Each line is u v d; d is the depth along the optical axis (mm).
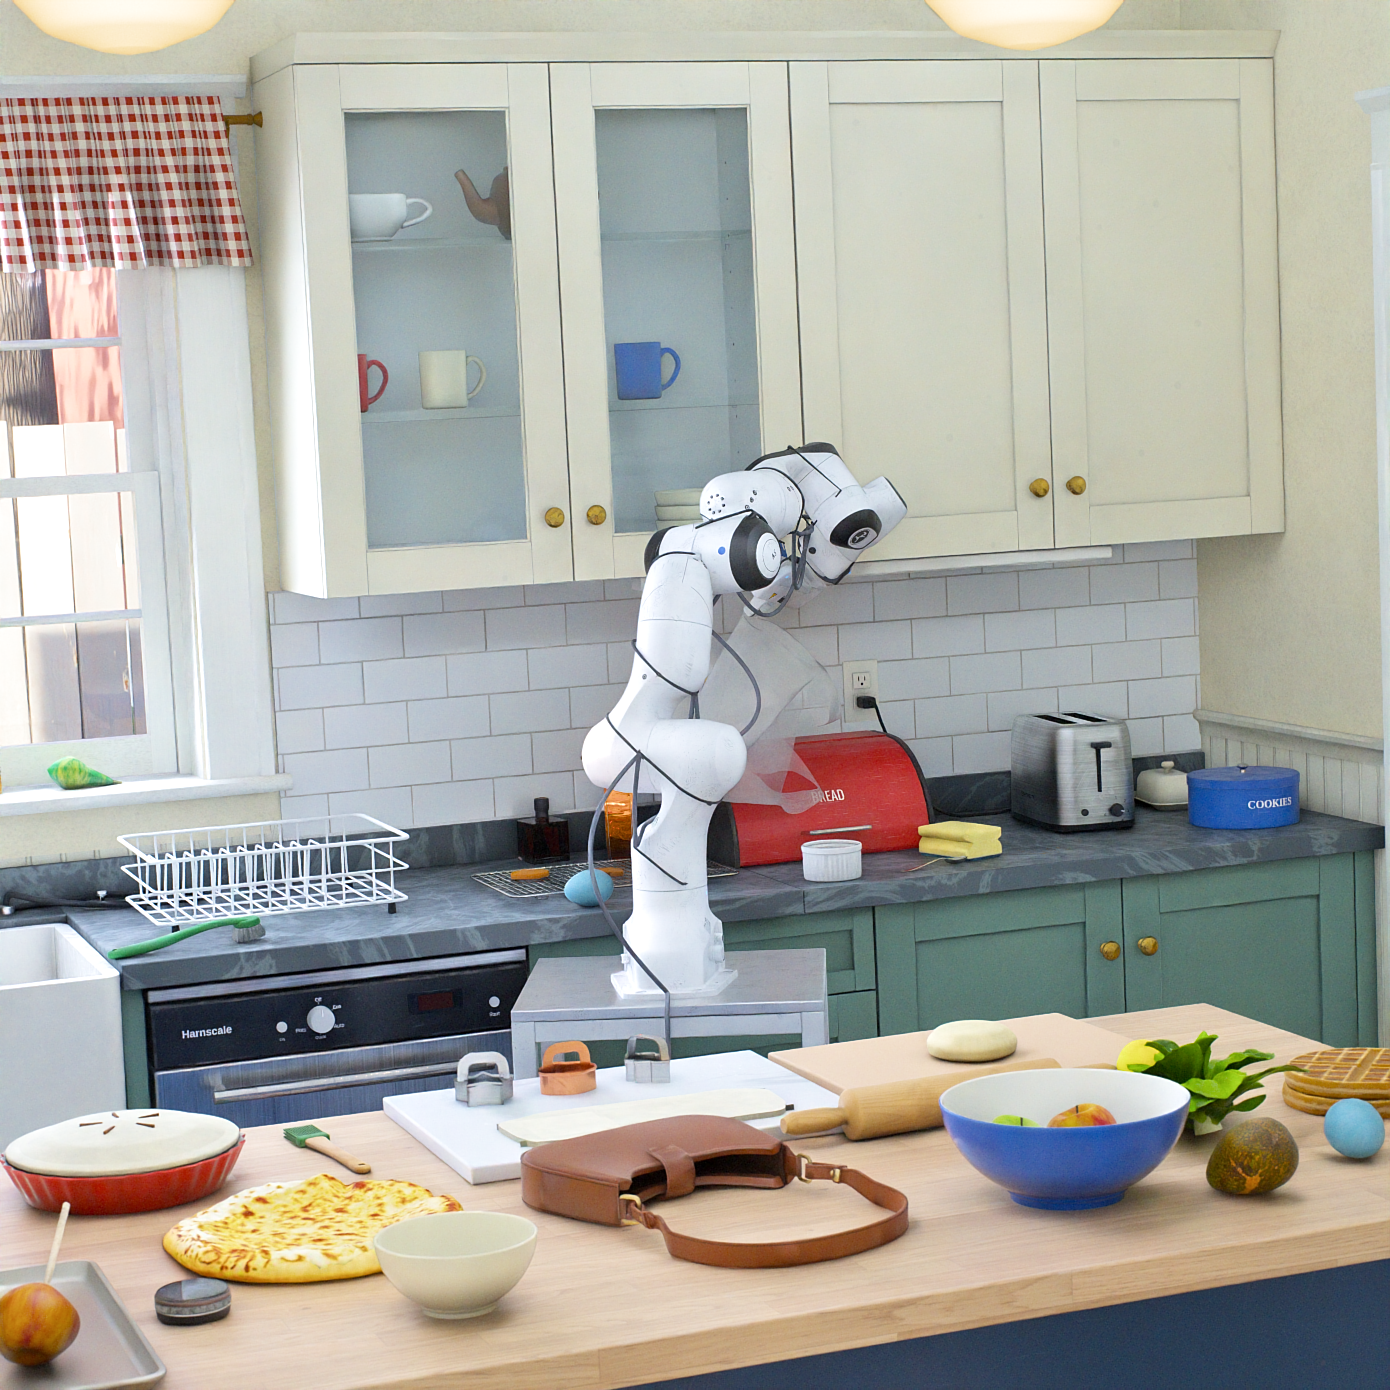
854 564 5226
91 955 4664
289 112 4852
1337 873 5291
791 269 5122
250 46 5098
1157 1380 3117
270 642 5190
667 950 4354
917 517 5243
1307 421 5414
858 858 4976
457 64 4887
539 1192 3043
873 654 5589
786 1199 3053
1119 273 5352
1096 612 5746
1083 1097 3122
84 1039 4476
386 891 5067
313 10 5131
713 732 4372
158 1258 2944
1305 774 5505
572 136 4966
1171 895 5176
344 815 5115
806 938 4948
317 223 4827
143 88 5010
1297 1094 3313
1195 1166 3107
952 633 5642
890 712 5611
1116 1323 3094
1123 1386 3103
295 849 4767
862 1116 3252
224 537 5131
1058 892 5098
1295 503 5473
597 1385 2613
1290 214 5412
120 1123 3194
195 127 4996
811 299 5139
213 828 5036
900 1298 2711
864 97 5144
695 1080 3505
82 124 4925
